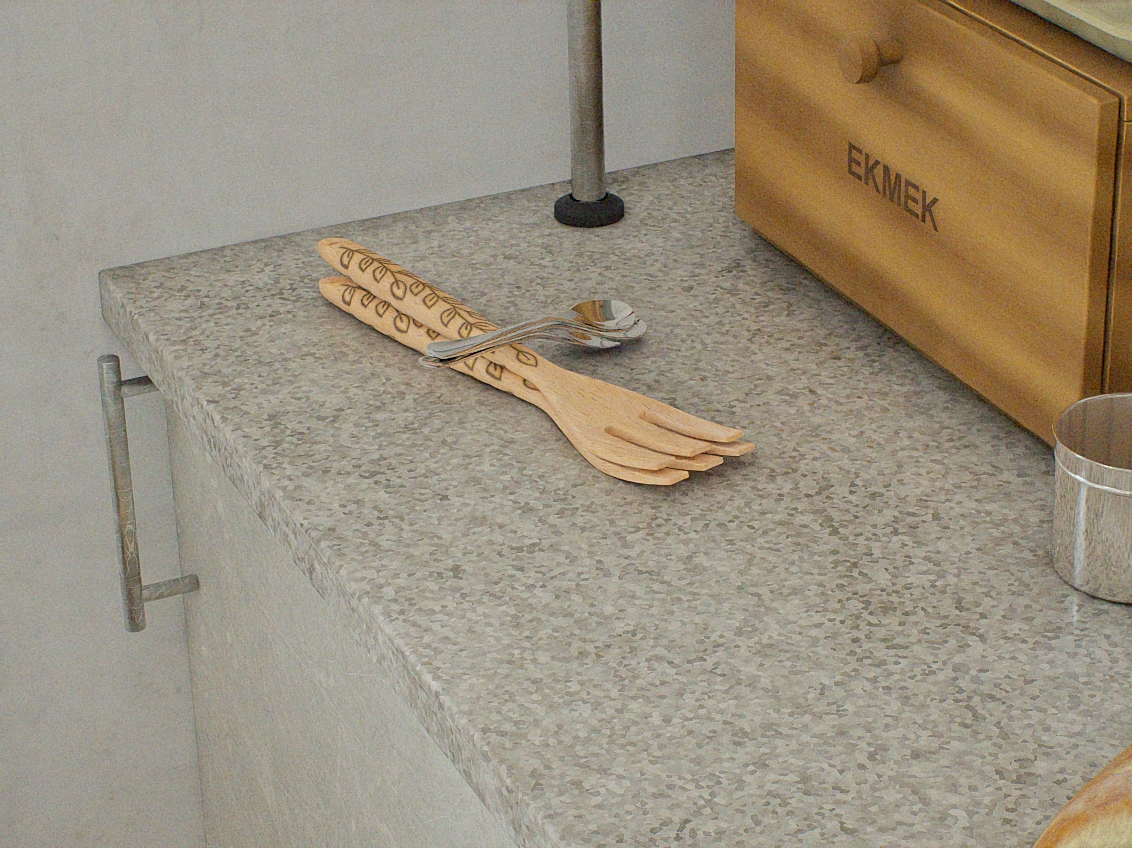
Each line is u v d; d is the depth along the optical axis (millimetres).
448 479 1369
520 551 1305
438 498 1352
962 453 1381
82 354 1617
